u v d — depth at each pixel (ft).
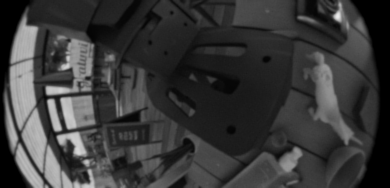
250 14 0.568
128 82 7.709
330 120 0.196
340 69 0.230
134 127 4.506
